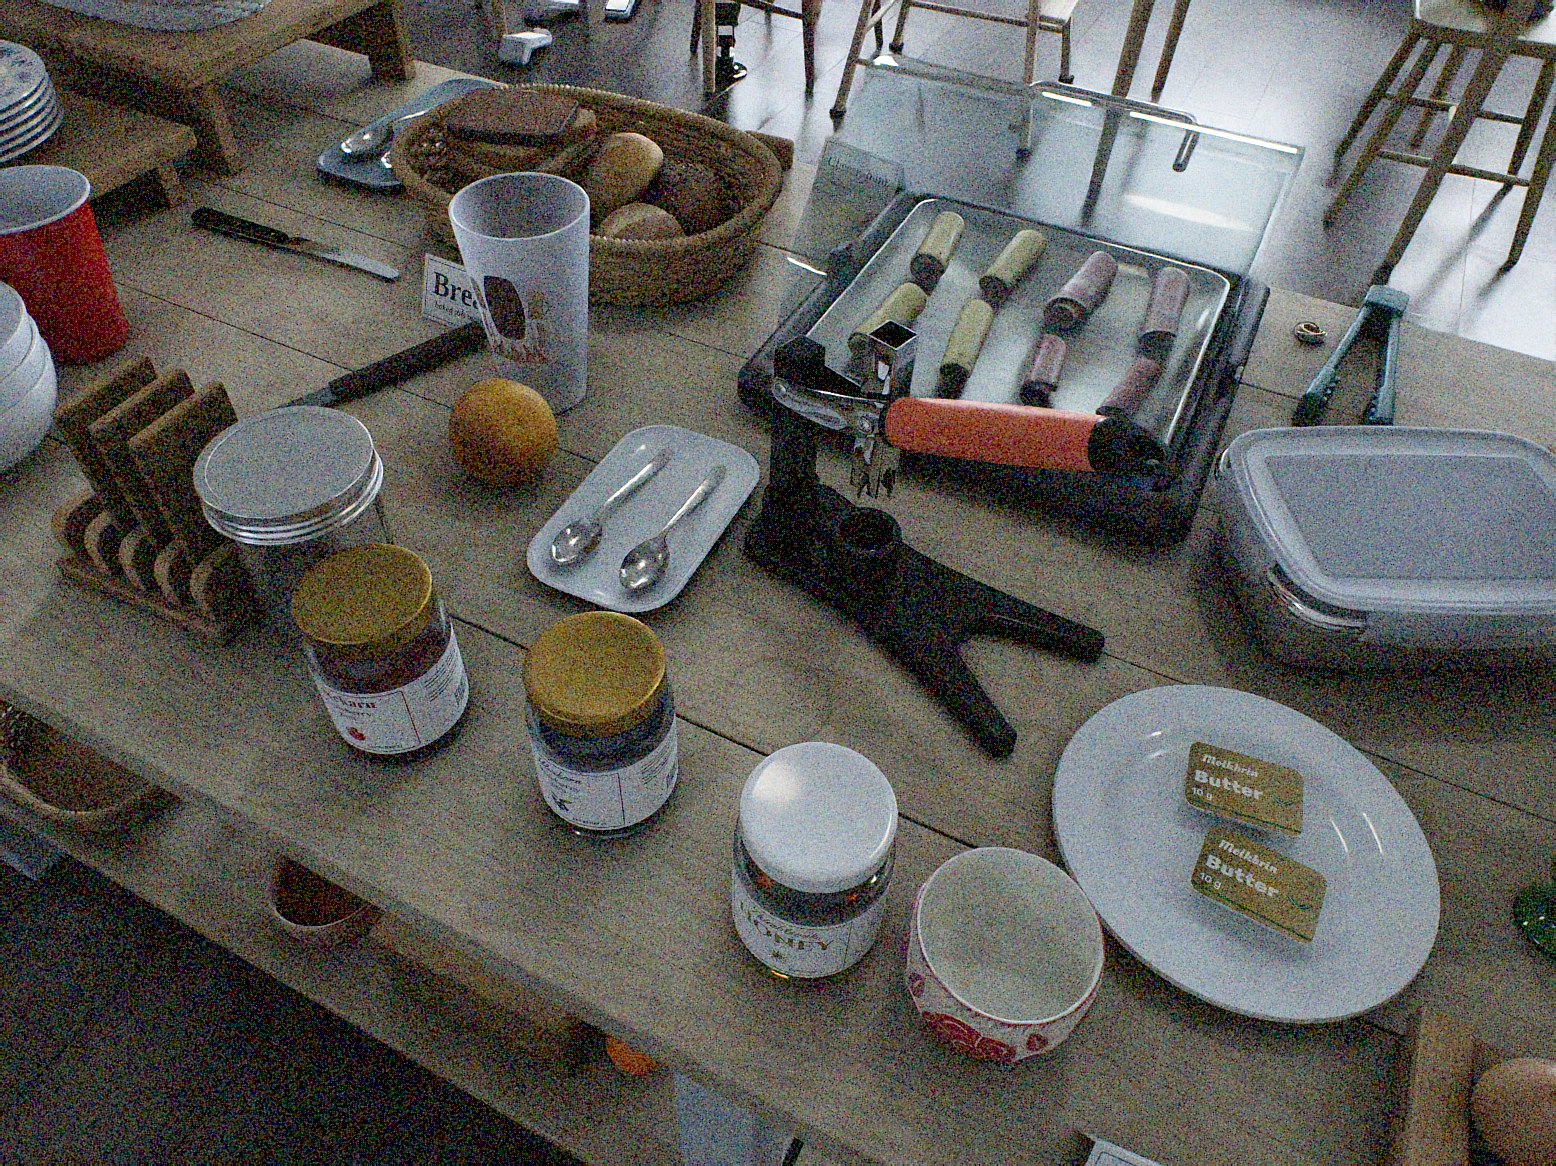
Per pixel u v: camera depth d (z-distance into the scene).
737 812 0.566
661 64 3.127
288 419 0.584
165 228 0.945
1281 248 2.522
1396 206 2.680
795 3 3.489
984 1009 0.491
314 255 0.923
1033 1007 0.489
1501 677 0.645
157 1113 1.176
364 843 0.547
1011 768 0.590
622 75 3.066
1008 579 0.688
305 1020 1.249
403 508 0.714
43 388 0.699
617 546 0.690
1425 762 0.602
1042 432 0.488
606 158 0.899
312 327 0.851
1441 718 0.623
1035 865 0.487
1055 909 0.496
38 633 0.633
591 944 0.515
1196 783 0.563
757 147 0.938
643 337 0.856
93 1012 1.247
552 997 0.517
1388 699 0.631
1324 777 0.577
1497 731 0.618
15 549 0.678
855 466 0.615
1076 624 0.644
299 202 0.983
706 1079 0.490
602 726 0.483
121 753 0.590
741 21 3.370
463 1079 0.983
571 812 0.536
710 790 0.575
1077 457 0.478
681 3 3.458
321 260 0.918
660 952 0.513
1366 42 3.416
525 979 0.518
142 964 1.288
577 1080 0.985
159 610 0.635
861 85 3.071
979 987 0.499
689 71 3.100
